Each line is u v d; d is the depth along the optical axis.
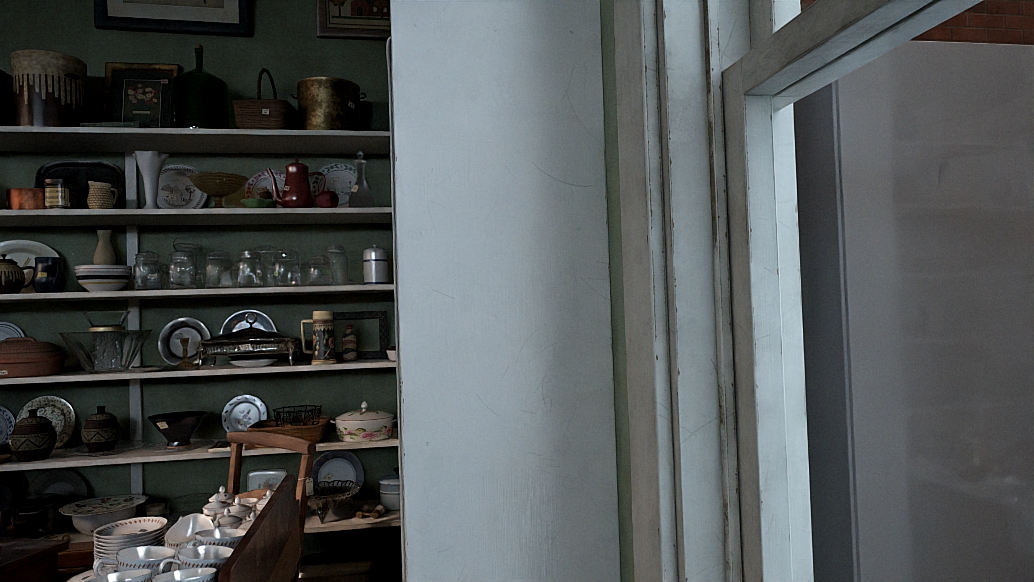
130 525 1.603
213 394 2.692
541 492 0.949
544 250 0.960
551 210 0.964
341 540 2.757
